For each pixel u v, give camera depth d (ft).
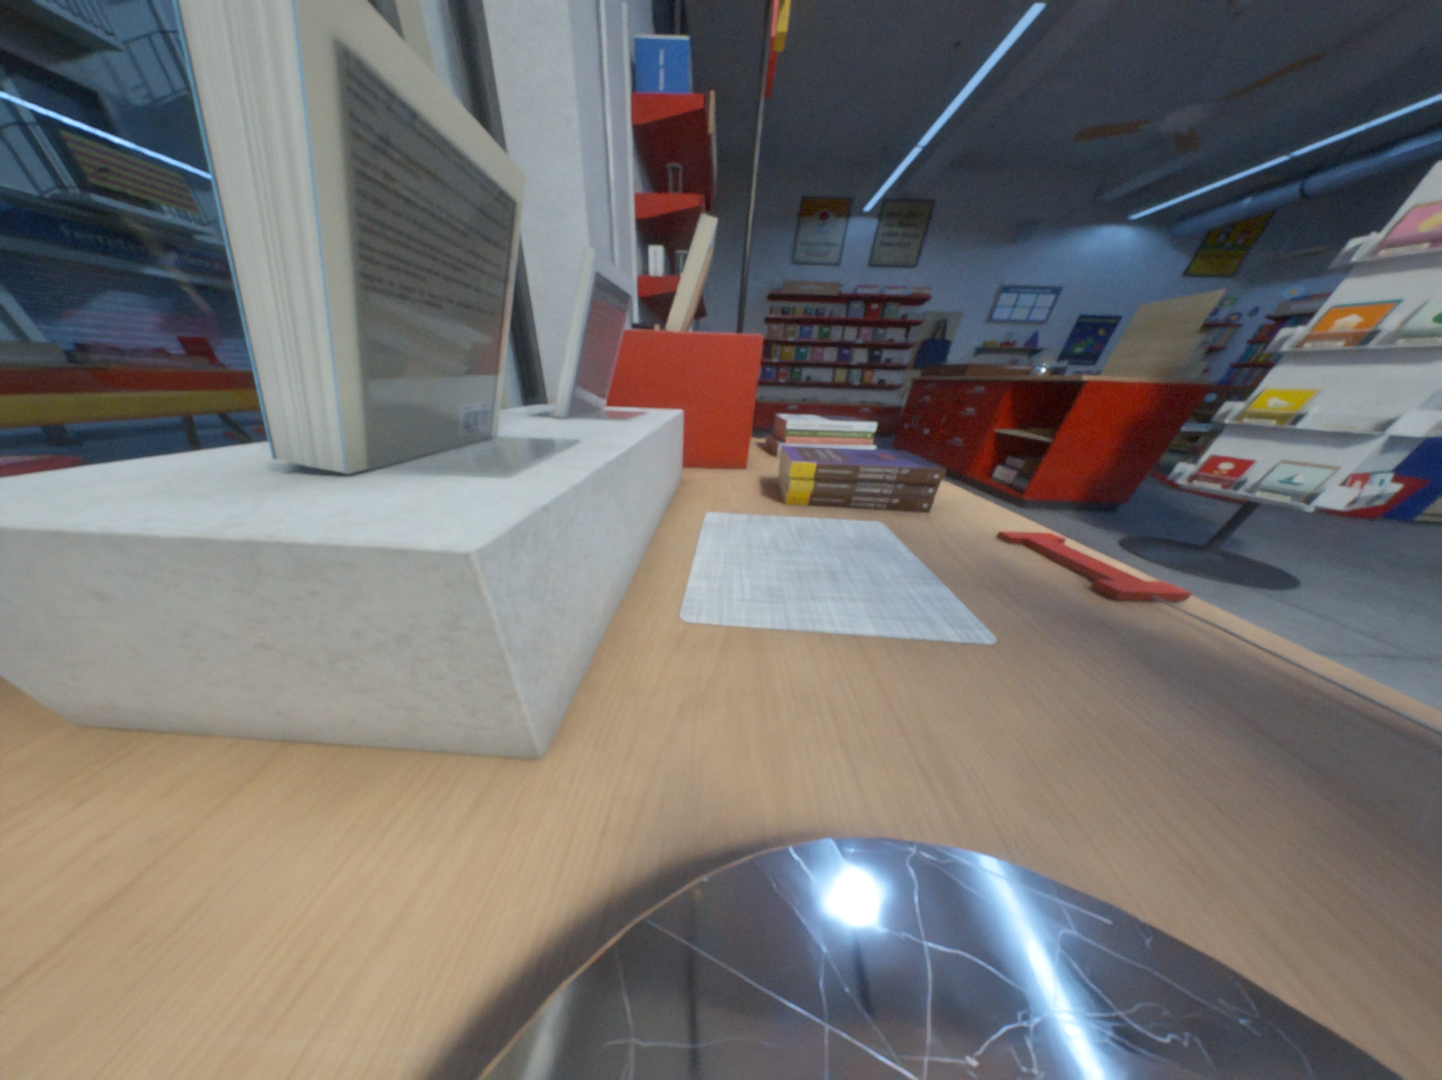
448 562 0.387
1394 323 3.487
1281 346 4.072
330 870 0.457
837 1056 0.267
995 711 0.716
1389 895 0.469
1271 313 13.248
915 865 0.375
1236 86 8.793
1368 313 3.587
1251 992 0.303
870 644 0.887
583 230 3.098
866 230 13.397
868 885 0.359
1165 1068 0.267
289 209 0.421
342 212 0.444
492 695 0.506
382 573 0.400
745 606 1.011
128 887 0.436
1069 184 12.560
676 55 3.768
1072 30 6.782
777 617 0.969
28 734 0.606
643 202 4.261
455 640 0.451
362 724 0.564
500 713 0.528
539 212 3.048
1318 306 11.711
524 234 3.128
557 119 2.761
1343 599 4.262
